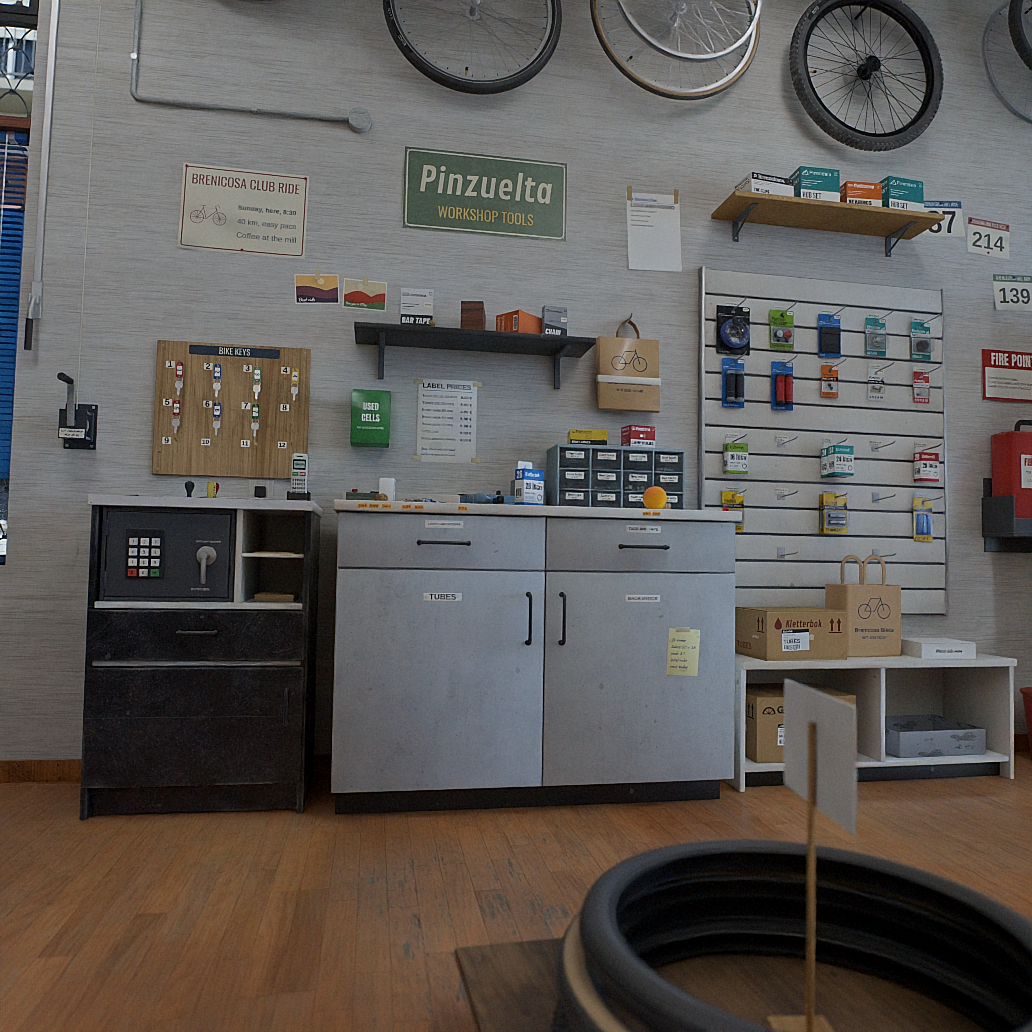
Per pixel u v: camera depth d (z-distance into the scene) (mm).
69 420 2415
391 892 1693
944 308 3052
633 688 2283
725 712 2330
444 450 2708
